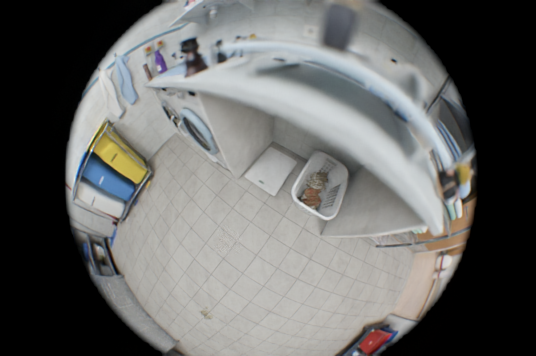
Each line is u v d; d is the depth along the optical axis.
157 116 0.970
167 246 0.745
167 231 0.809
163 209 0.897
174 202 0.944
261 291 0.676
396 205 0.311
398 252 0.745
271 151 1.216
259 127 0.905
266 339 0.401
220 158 0.981
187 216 0.902
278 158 1.181
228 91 0.211
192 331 0.316
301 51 0.102
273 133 1.215
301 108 0.163
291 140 1.145
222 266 0.749
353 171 0.937
